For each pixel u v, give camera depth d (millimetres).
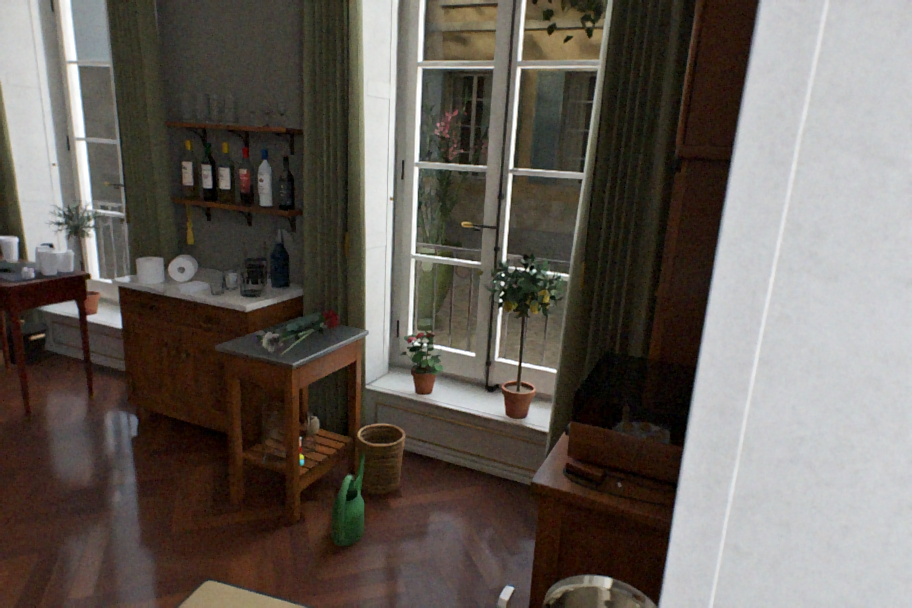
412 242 3326
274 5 3036
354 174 2871
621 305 2523
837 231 525
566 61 2789
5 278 3230
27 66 4003
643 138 2287
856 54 495
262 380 2479
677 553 644
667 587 657
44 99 4117
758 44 520
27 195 4118
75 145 4278
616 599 1099
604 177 2424
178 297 3004
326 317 2788
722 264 567
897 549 554
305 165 2951
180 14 3293
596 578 1109
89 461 2976
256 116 3224
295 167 3188
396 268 3445
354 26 2716
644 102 2306
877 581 567
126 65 3306
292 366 2363
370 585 2245
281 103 3141
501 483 2969
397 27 3106
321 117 2886
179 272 3200
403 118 3232
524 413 2966
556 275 2840
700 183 1973
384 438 2944
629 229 2438
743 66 1831
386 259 3240
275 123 3183
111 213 4283
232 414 2594
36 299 3268
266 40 3099
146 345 3217
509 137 2966
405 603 2168
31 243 4191
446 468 3078
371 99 2904
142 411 3378
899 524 549
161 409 3273
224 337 2965
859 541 567
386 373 3458
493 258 3123
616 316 2518
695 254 2023
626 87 2317
